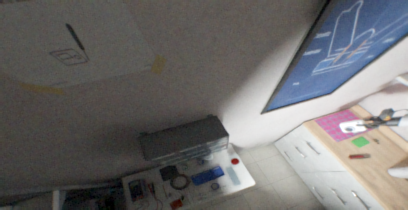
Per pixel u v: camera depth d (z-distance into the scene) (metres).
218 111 0.464
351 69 0.478
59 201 0.557
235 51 0.255
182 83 0.287
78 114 0.275
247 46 0.253
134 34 0.177
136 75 0.235
